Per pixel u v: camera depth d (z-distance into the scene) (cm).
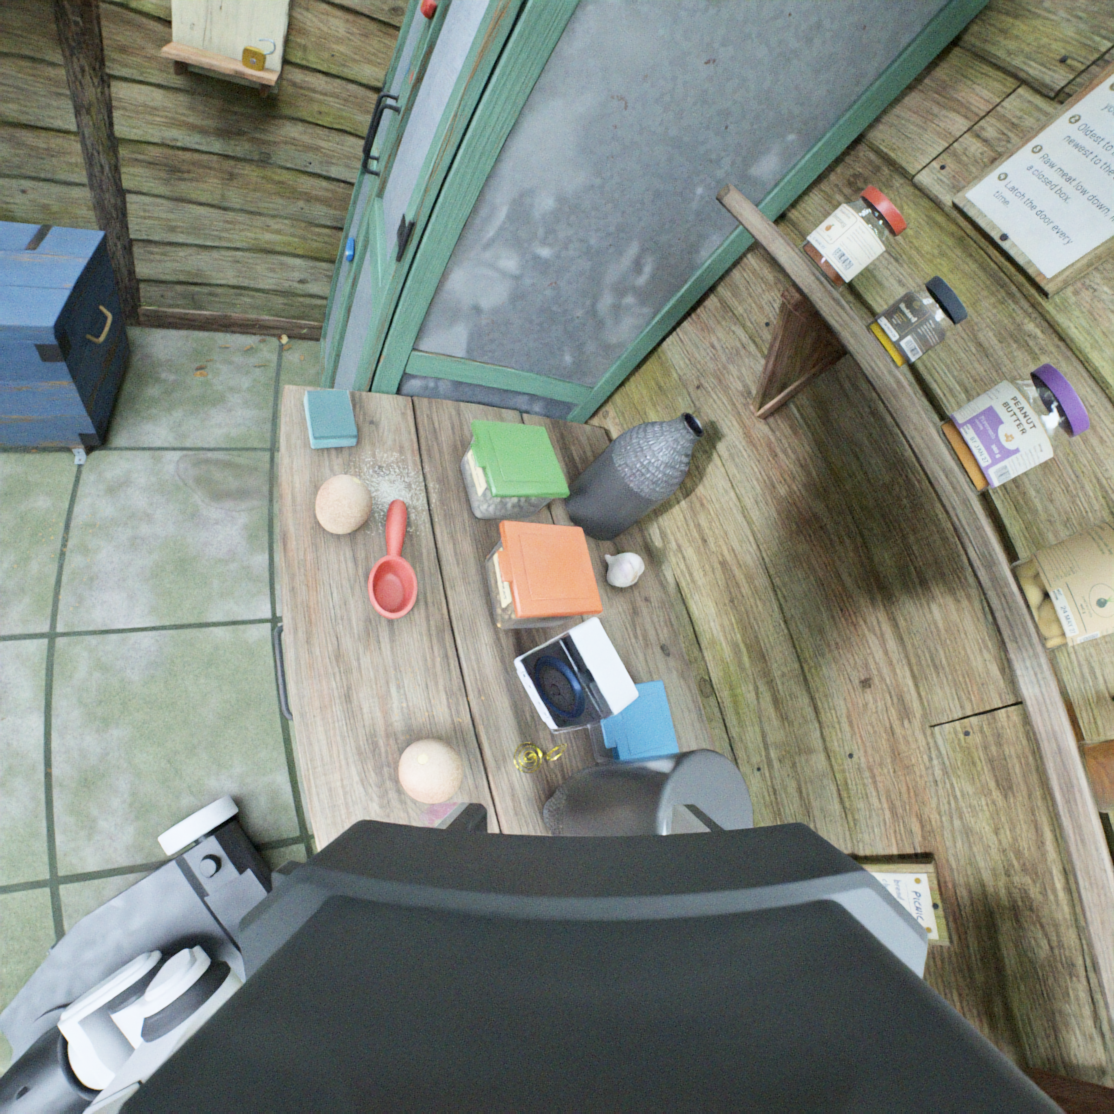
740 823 32.6
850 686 52.3
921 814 42.6
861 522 50.4
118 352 104.0
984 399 26.5
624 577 67.2
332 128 93.7
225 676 103.7
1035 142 23.9
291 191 107.0
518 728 53.1
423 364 66.9
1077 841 17.0
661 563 82.7
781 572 61.2
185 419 122.9
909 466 44.7
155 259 106.9
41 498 88.7
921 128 33.9
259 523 125.4
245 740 100.1
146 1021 31.8
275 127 87.3
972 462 27.7
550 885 5.6
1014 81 24.9
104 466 102.6
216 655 104.5
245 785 95.4
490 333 65.6
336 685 44.2
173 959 42.7
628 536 78.6
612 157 41.5
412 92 50.8
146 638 95.2
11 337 60.8
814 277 31.9
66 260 69.7
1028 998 27.5
